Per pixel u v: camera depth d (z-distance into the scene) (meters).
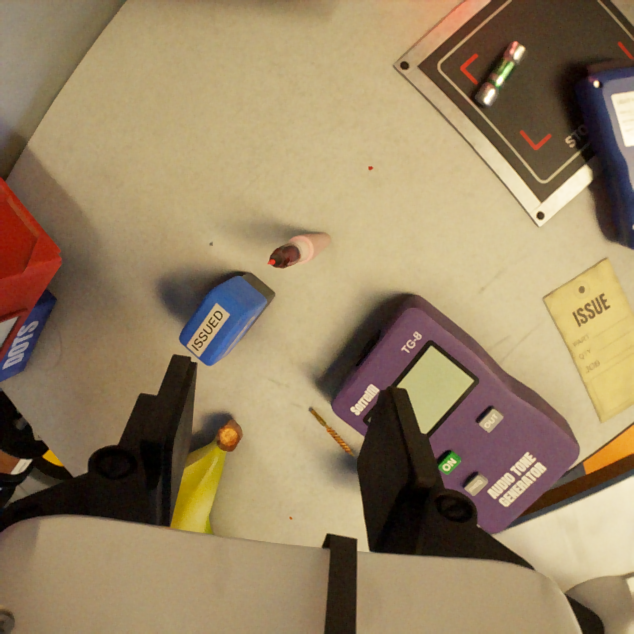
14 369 0.492
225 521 0.484
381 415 0.136
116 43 0.366
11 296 0.184
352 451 0.414
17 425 0.624
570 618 0.064
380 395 0.140
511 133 0.293
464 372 0.315
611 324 0.309
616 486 0.487
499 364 0.350
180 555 0.068
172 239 0.408
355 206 0.351
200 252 0.403
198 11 0.337
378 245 0.355
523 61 0.272
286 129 0.349
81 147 0.409
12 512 0.089
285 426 0.427
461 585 0.068
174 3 0.340
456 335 0.316
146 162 0.393
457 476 0.341
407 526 0.107
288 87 0.338
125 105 0.383
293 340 0.400
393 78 0.311
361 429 0.355
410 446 0.116
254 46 0.334
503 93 0.286
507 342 0.343
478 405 0.320
